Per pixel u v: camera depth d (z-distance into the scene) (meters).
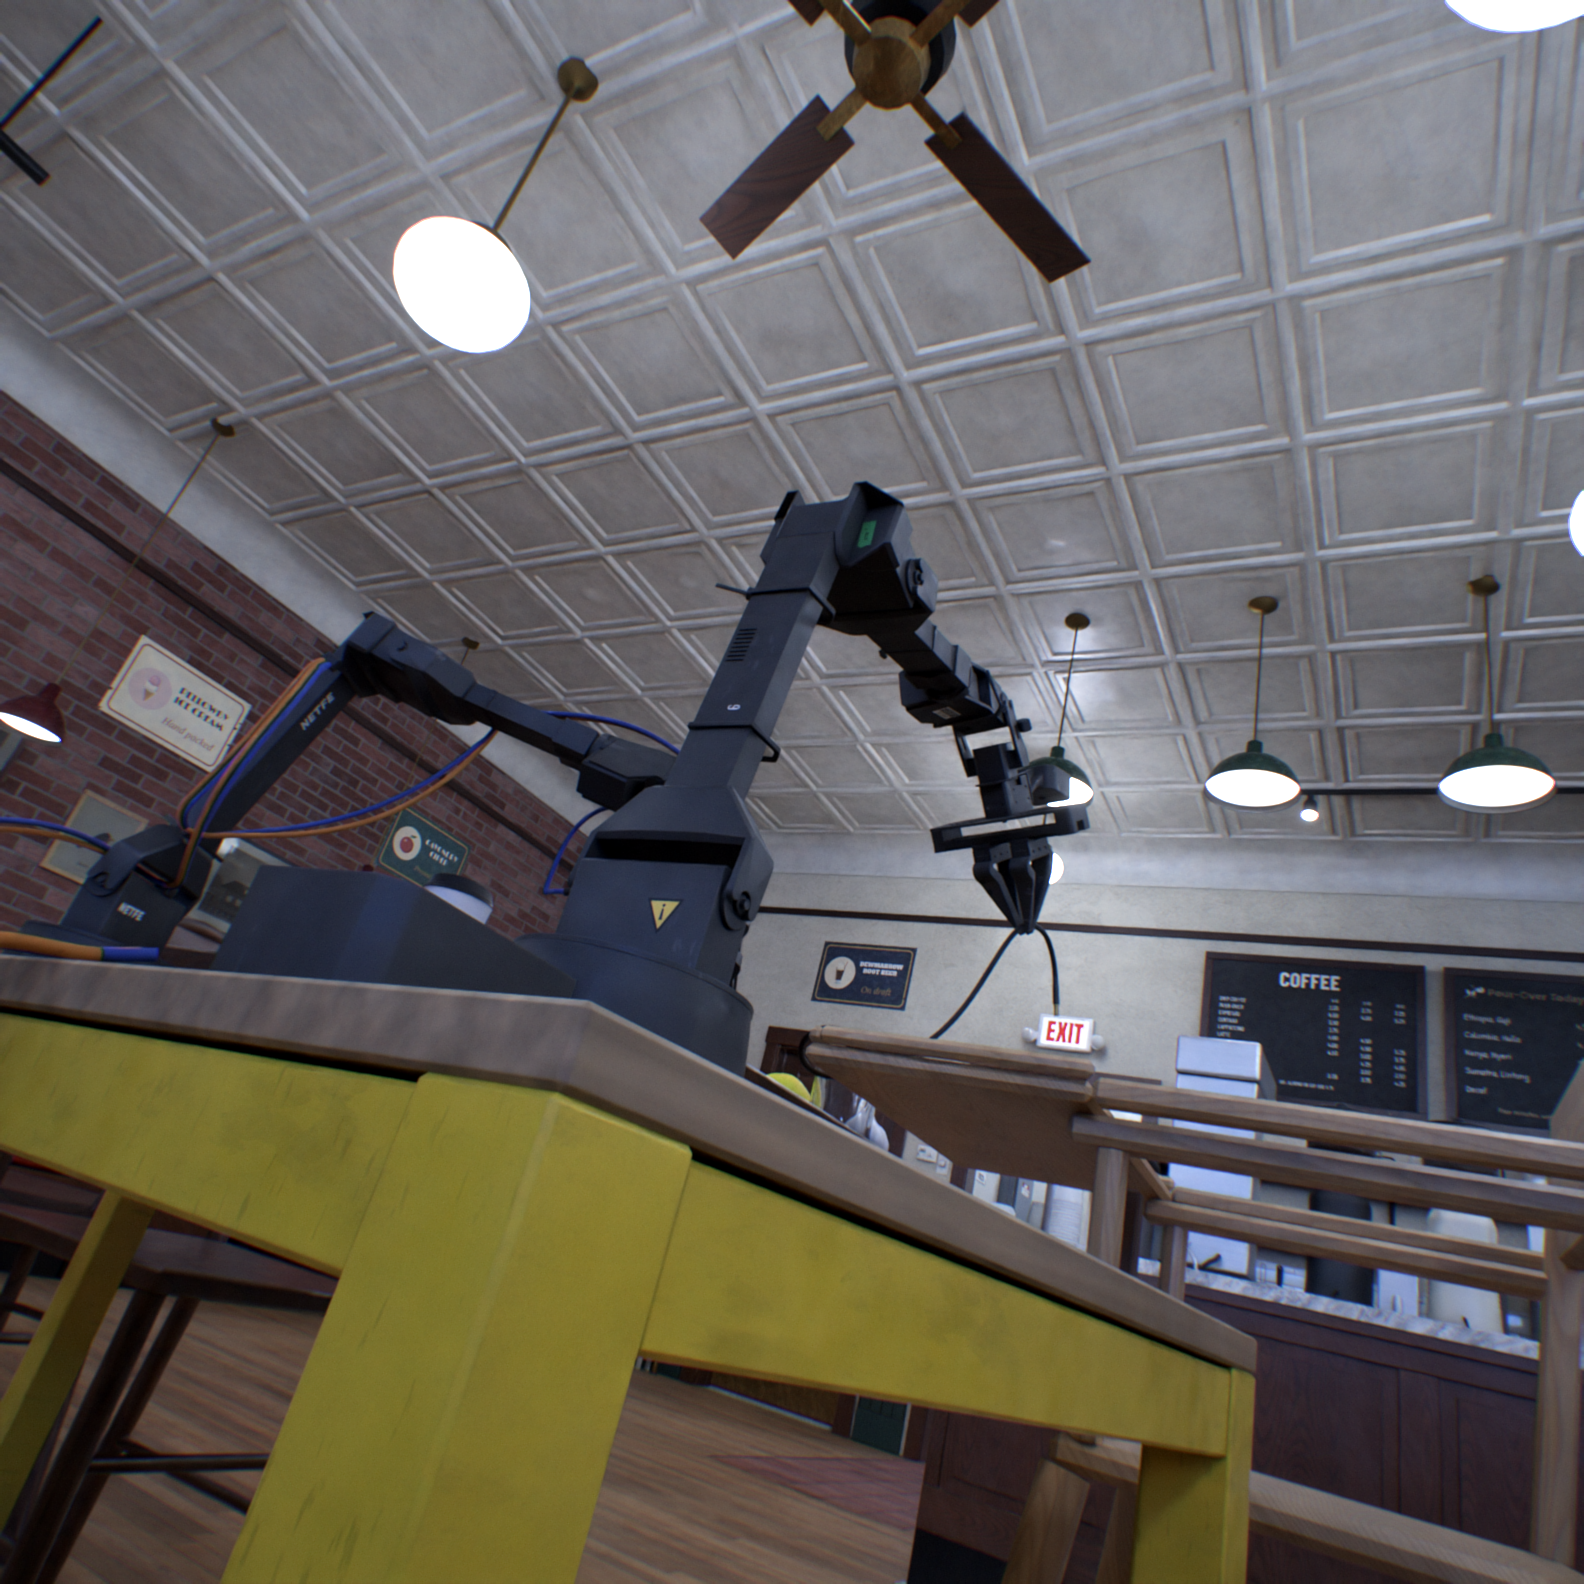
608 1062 0.183
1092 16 2.637
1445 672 4.489
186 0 3.177
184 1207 0.219
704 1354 0.200
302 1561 0.155
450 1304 0.164
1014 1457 2.827
